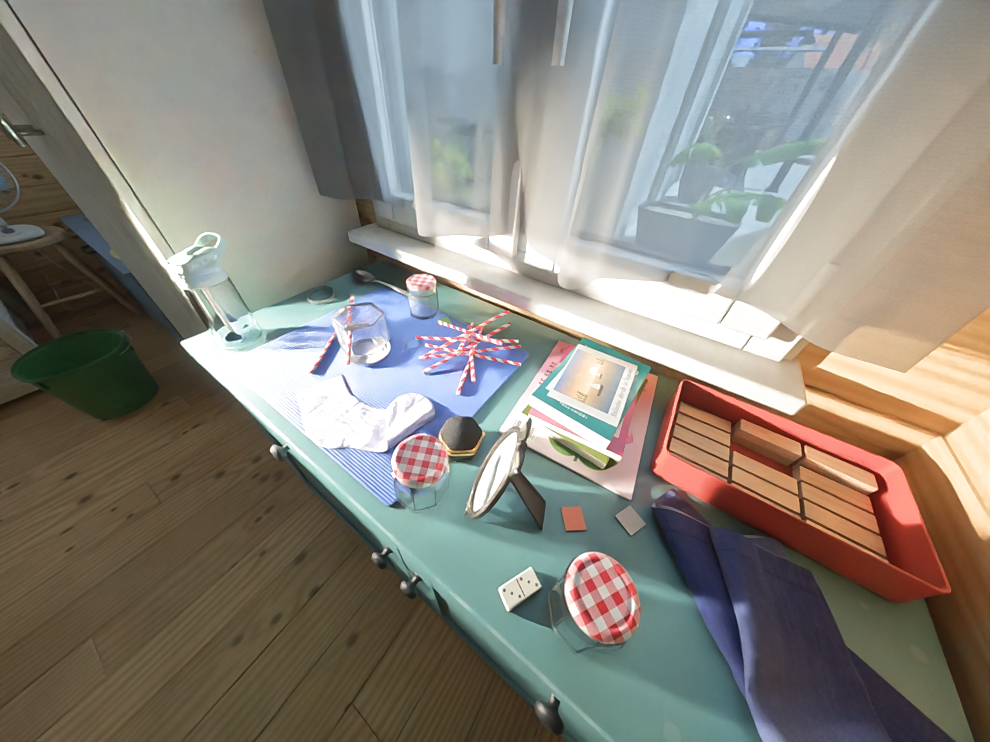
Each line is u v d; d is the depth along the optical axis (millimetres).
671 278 458
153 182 520
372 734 636
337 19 527
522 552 345
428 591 571
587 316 529
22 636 720
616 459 417
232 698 664
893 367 326
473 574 327
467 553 342
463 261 674
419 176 494
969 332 358
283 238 721
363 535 797
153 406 1230
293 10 508
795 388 417
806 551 349
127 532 892
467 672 710
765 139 346
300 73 566
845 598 327
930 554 317
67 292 1661
